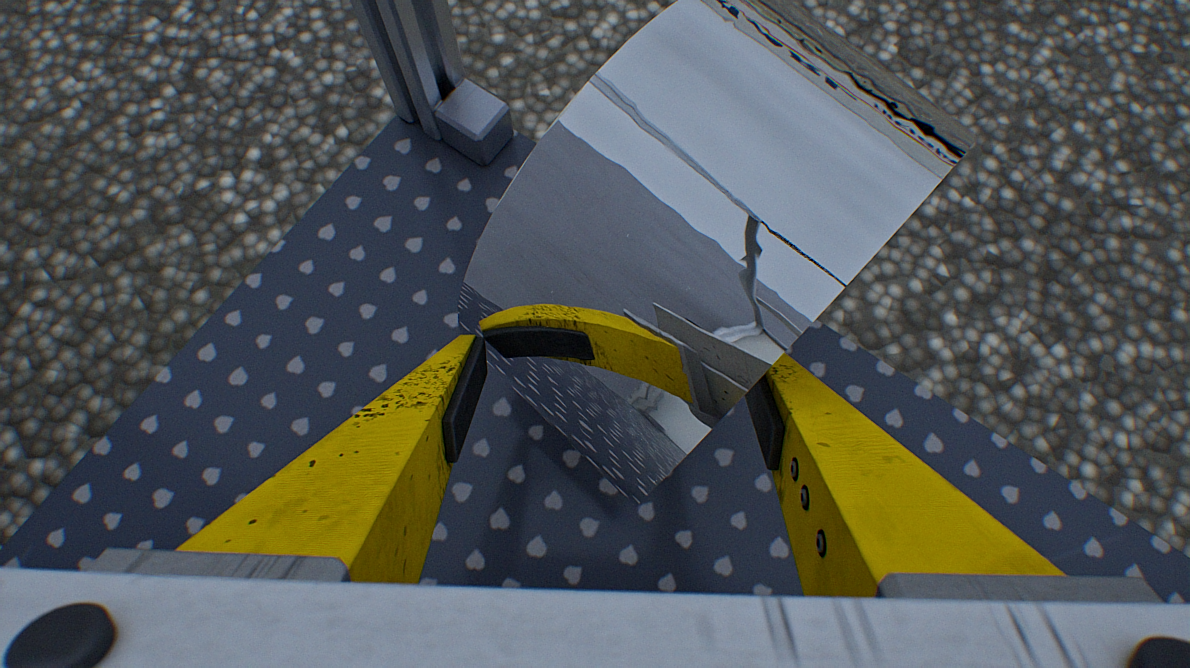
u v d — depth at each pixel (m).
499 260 0.128
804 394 0.118
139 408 0.209
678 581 0.196
